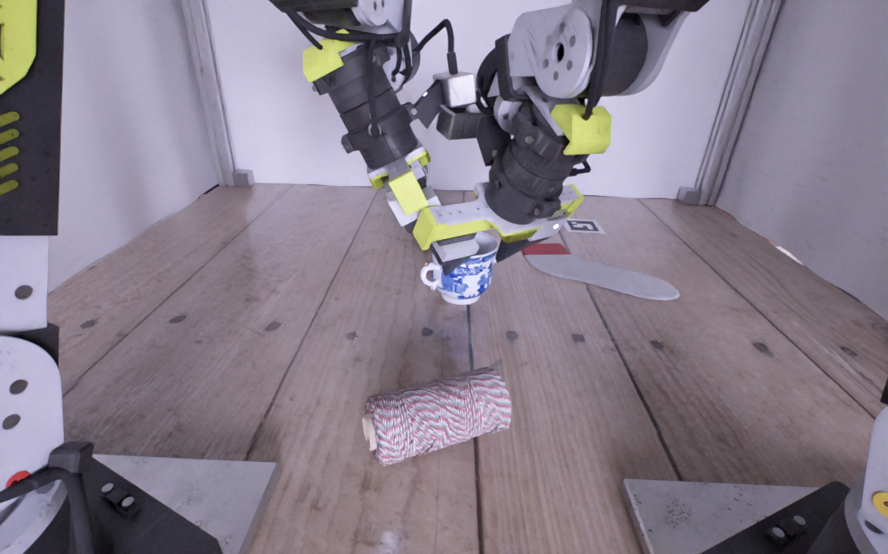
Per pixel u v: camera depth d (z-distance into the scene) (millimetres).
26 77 163
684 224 778
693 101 819
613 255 657
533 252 649
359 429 355
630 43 288
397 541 278
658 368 433
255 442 341
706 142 850
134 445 335
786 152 693
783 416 382
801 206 666
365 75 394
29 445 187
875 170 544
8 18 154
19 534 179
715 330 493
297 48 796
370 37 381
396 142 422
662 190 899
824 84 631
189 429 349
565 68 295
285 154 884
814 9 649
